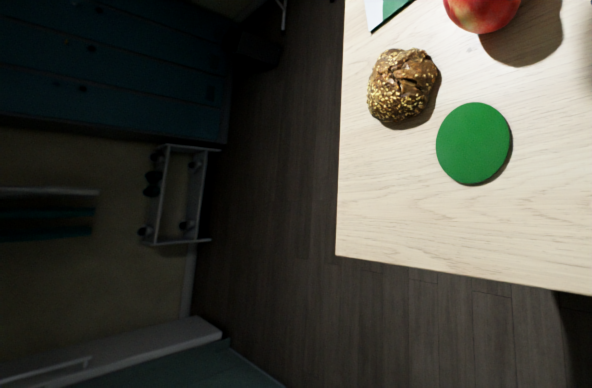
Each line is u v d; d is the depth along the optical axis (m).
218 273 2.507
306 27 2.174
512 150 0.326
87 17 2.171
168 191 2.769
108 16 2.258
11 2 1.915
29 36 1.954
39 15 1.998
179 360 1.899
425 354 1.193
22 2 1.950
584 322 0.882
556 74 0.308
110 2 2.277
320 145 1.851
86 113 2.107
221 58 2.825
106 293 2.391
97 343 2.035
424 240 0.380
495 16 0.307
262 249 2.110
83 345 2.008
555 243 0.286
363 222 0.453
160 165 2.615
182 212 2.829
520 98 0.328
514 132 0.327
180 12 2.618
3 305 2.022
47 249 2.194
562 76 0.304
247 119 2.588
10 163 2.117
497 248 0.321
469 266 0.337
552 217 0.291
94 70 2.164
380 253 0.423
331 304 1.580
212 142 2.724
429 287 1.225
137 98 2.326
